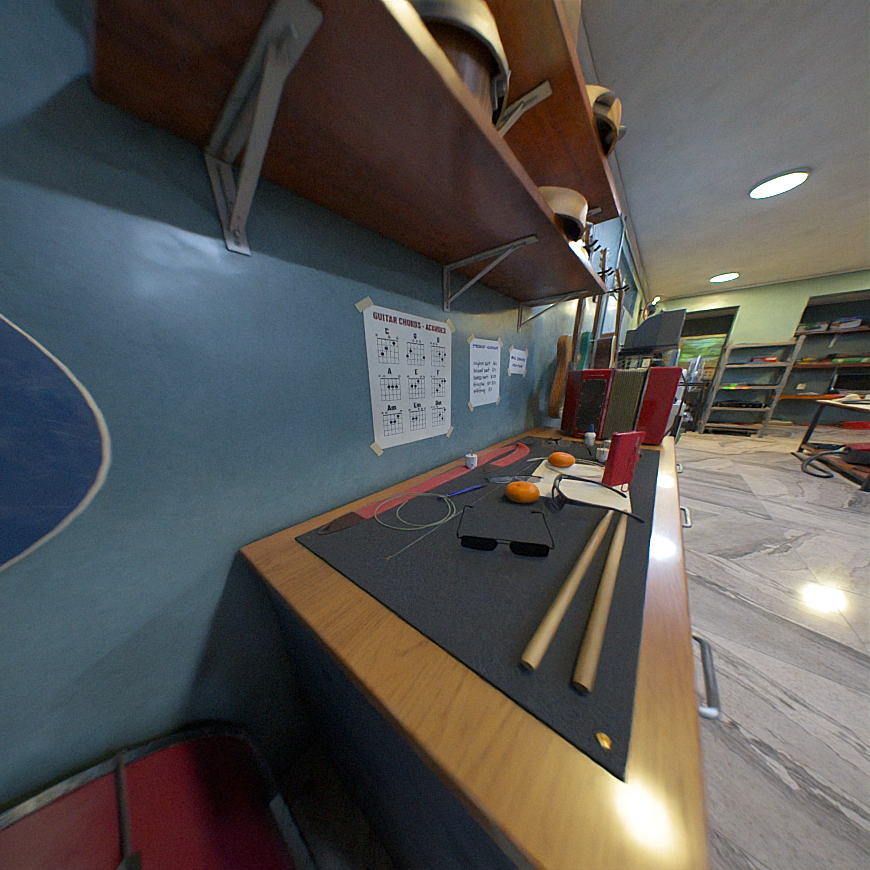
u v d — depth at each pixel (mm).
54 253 268
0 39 228
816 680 793
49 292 270
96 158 275
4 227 246
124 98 268
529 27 393
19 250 254
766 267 3020
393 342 610
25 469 162
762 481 2245
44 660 317
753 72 1053
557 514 523
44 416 165
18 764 318
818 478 2280
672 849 153
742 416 4008
